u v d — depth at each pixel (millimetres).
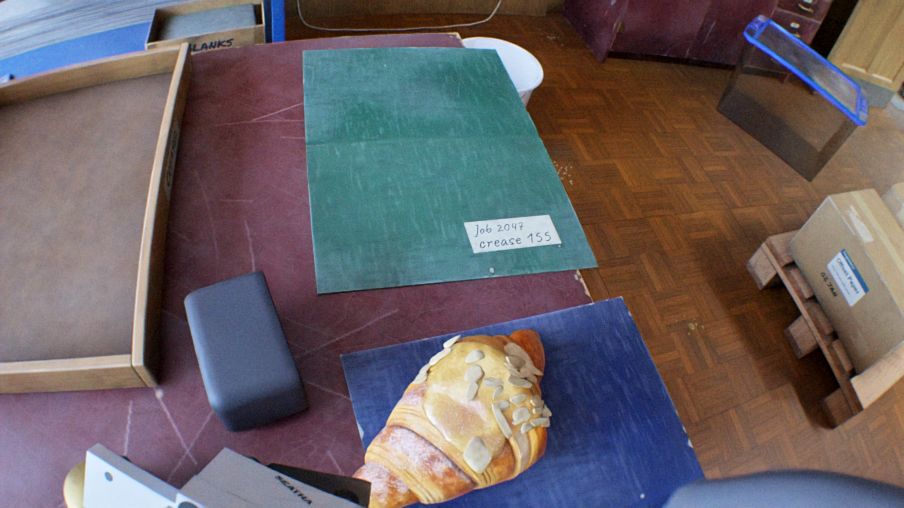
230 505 108
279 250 400
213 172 435
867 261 1122
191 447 303
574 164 1666
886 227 1217
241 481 121
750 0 1891
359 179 452
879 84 2472
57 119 441
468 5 2116
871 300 1120
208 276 377
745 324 1405
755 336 1386
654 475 337
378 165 465
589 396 367
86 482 113
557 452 340
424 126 503
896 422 1270
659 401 372
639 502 325
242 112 484
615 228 1533
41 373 276
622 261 1464
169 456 296
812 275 1326
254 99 497
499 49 1569
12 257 344
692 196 1683
